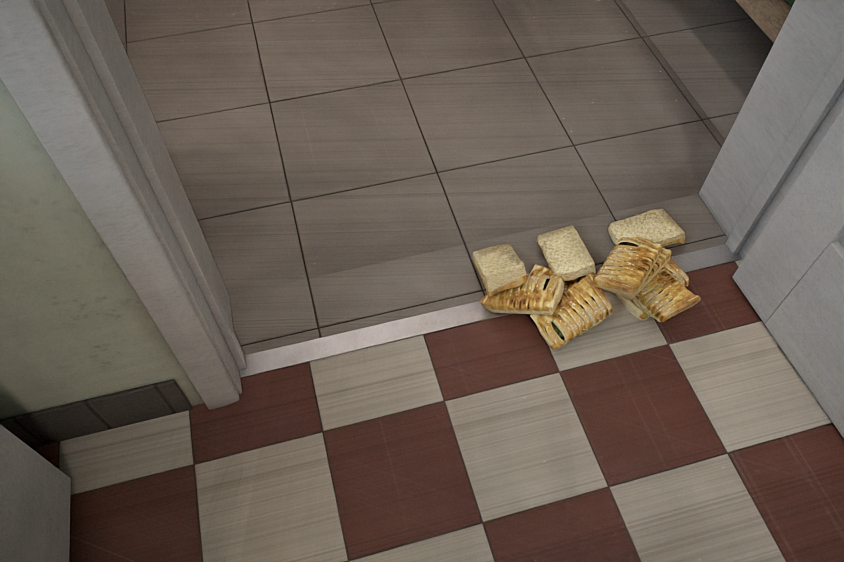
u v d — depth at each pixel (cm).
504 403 111.2
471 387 112.8
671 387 113.0
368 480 103.9
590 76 157.6
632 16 170.7
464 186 138.0
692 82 156.5
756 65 160.1
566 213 134.2
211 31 166.4
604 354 116.4
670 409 110.8
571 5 173.2
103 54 63.1
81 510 101.2
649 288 117.4
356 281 124.7
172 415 109.7
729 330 119.2
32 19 52.9
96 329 87.9
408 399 111.5
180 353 95.0
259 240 130.0
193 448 106.7
